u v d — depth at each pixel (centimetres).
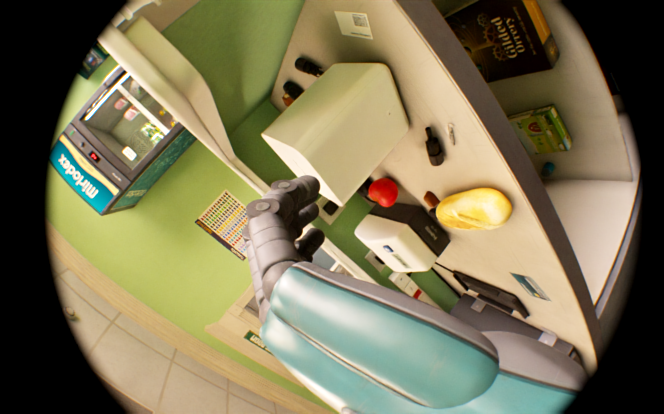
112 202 158.1
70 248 192.9
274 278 7.8
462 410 5.1
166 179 221.7
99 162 153.1
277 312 7.3
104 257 207.3
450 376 5.3
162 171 208.1
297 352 7.6
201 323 243.8
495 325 74.1
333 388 7.0
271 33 34.1
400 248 56.0
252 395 250.0
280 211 11.1
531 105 65.2
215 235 241.5
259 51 36.4
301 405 285.3
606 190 61.8
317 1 28.4
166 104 13.7
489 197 32.8
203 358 239.3
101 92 148.4
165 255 227.0
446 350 5.6
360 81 28.7
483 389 5.1
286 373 274.8
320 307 6.8
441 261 80.4
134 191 182.1
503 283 58.3
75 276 188.0
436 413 5.4
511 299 60.3
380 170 56.7
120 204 174.5
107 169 155.6
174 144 182.5
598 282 50.1
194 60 23.3
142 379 165.3
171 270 230.0
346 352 6.3
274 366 269.1
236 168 61.8
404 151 43.2
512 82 64.1
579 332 47.8
